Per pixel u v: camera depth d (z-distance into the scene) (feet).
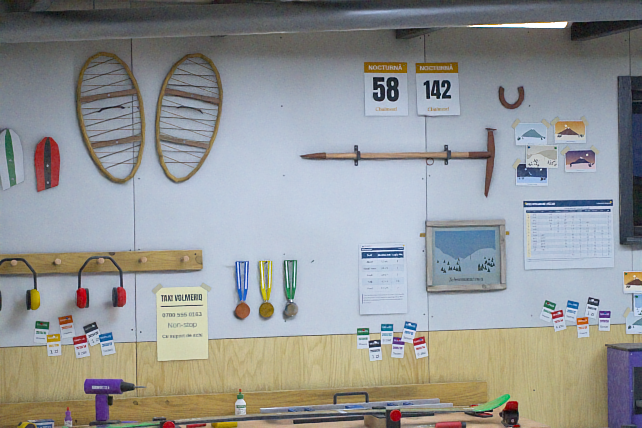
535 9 16.390
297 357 22.230
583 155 23.306
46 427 20.763
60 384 21.393
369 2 16.803
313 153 22.201
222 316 21.952
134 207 21.631
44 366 21.336
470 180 22.866
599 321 23.387
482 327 22.932
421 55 22.660
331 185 22.336
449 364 22.807
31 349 21.290
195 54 21.754
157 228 21.710
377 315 22.525
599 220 23.373
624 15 16.252
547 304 23.182
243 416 20.186
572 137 23.251
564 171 23.238
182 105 21.640
